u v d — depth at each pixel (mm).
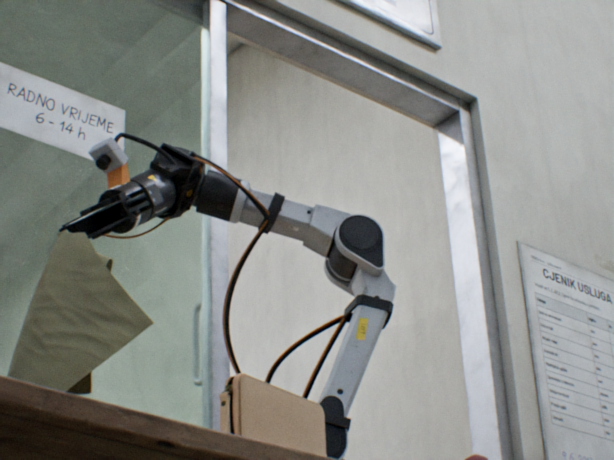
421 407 2988
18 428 1015
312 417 1275
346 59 2169
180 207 1666
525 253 2210
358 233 1648
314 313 3430
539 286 2195
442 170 2349
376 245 1645
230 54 4213
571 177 2420
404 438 3003
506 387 2060
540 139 2406
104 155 1595
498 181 2258
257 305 3657
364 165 3445
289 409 1252
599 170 2499
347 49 2175
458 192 2249
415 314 3103
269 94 3942
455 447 2859
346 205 3457
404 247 3211
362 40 2178
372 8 2216
